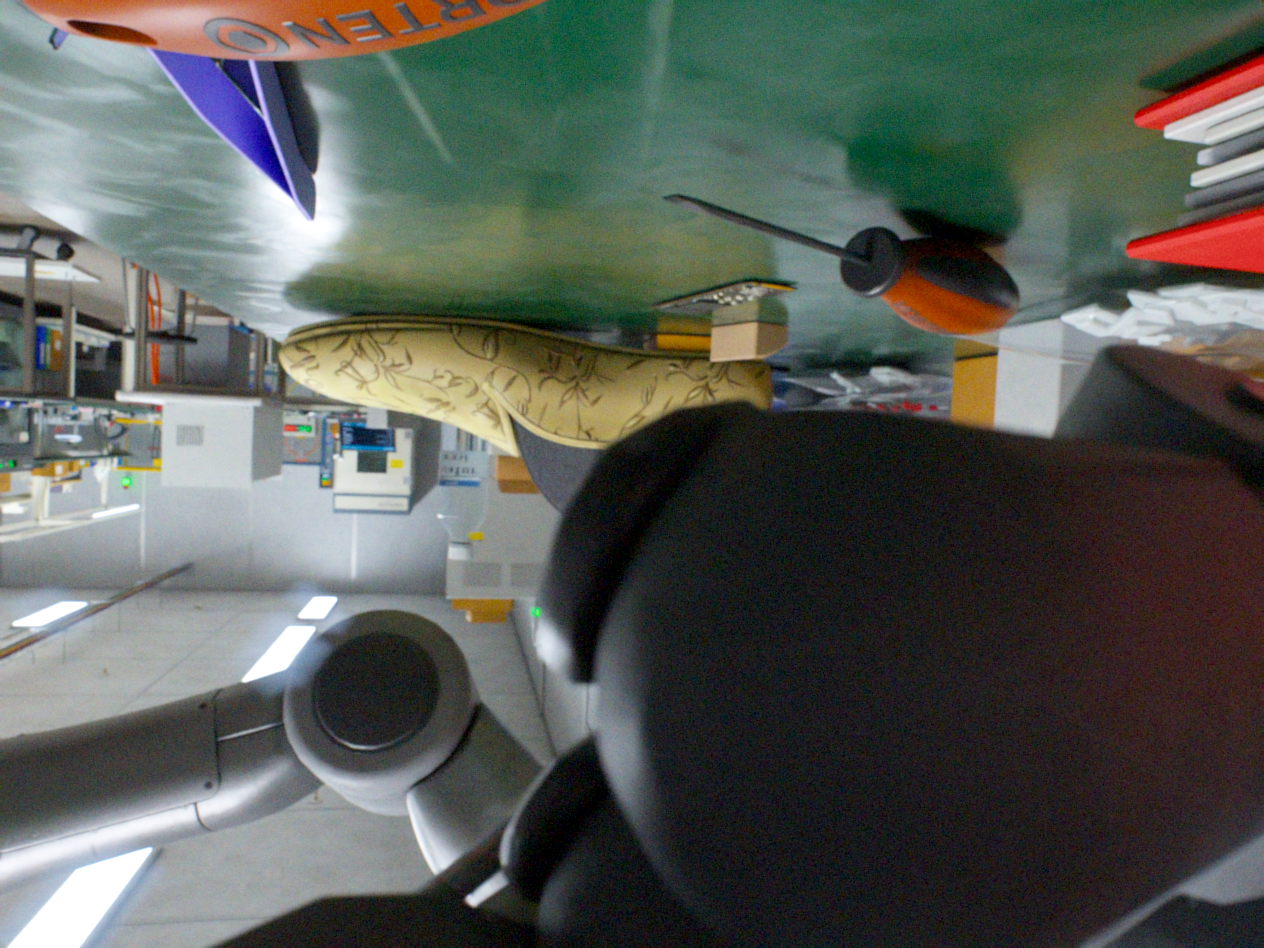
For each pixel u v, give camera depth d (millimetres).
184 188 232
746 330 437
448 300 409
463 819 462
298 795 502
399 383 465
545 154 193
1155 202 207
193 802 467
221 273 360
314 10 77
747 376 496
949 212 225
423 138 186
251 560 11572
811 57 140
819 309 388
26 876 460
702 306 376
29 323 3921
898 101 155
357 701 473
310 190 212
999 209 220
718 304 369
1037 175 192
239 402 3925
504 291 377
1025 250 261
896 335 460
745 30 132
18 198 250
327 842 4586
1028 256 268
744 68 145
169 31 82
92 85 163
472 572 5731
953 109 158
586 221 251
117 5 79
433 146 191
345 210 249
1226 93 135
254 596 11214
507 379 466
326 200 239
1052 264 278
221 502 11468
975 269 240
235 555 11533
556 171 205
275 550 11626
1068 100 151
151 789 464
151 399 3836
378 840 4640
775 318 421
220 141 193
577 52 142
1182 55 133
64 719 6261
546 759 5962
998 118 161
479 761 477
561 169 204
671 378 489
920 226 240
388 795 480
